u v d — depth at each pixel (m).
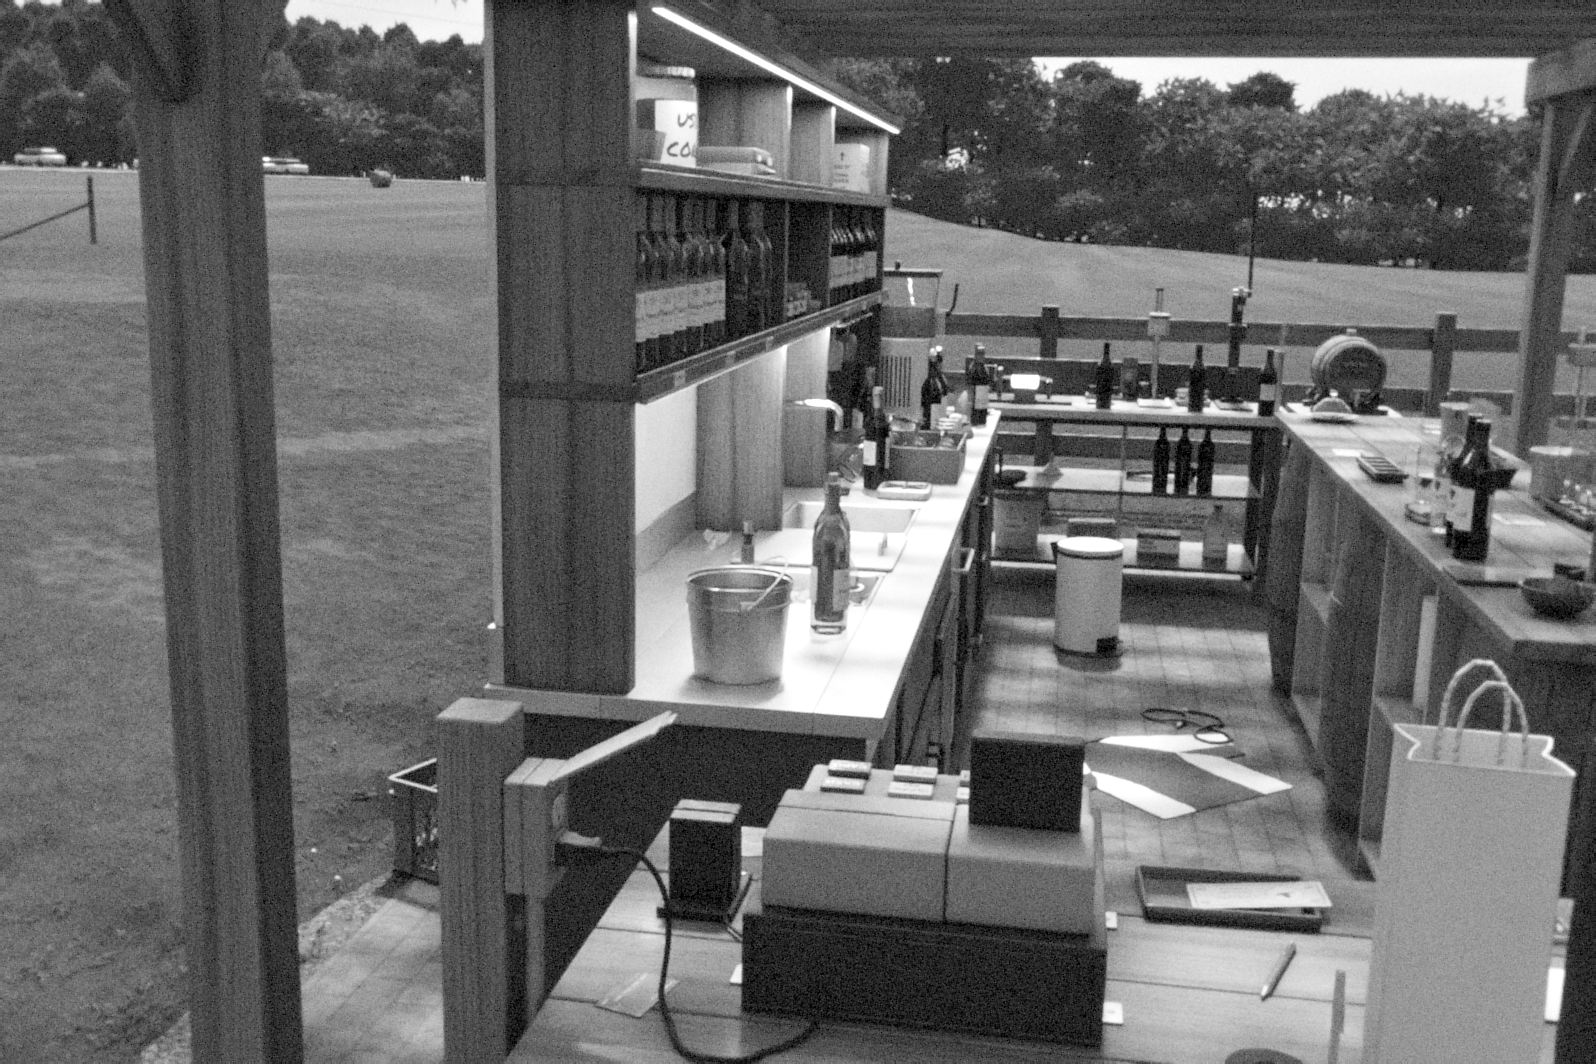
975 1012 1.540
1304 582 5.359
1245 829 4.462
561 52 2.432
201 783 2.602
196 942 2.664
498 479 2.586
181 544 2.524
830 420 5.964
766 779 2.604
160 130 2.394
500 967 1.579
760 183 3.379
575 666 2.626
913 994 1.548
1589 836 1.423
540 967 1.604
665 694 2.621
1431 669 3.497
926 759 3.646
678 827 1.798
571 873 2.702
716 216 3.834
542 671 2.639
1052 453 7.532
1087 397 7.473
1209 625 6.729
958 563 4.859
